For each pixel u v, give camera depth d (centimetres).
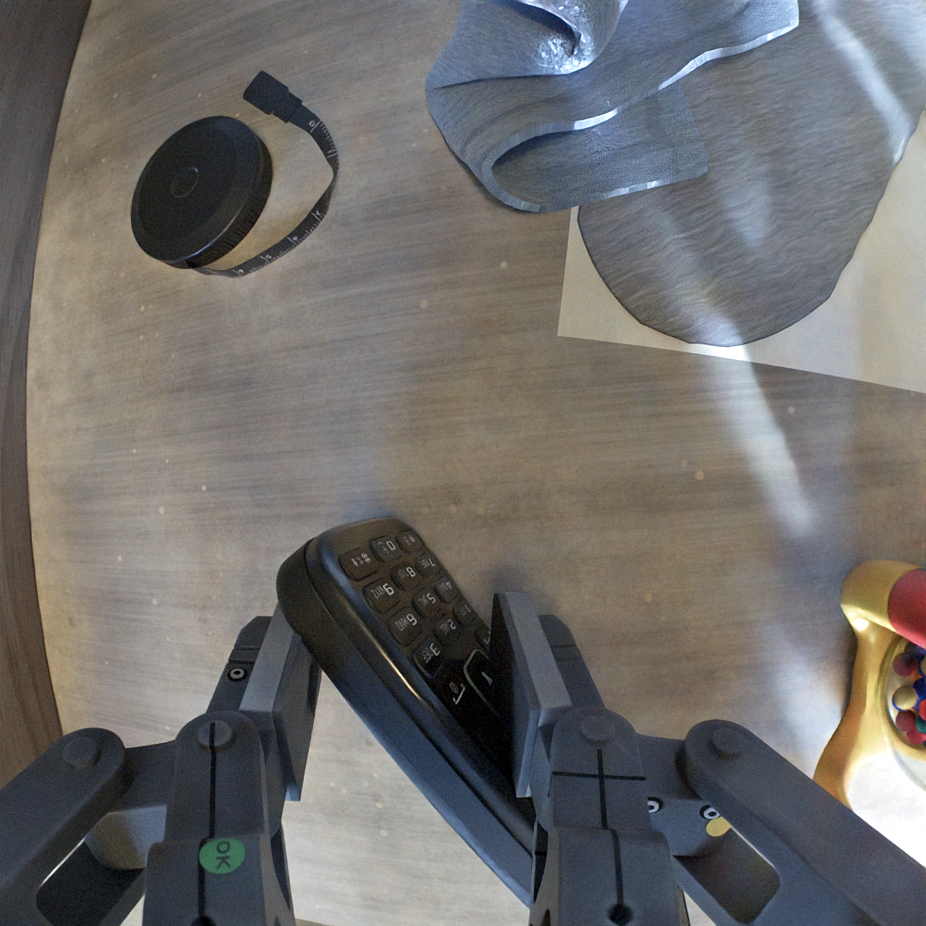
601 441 13.2
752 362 12.4
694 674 12.6
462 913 13.7
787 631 12.1
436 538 14.0
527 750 7.9
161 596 15.9
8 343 16.7
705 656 12.5
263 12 15.9
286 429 15.0
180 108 16.4
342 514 14.6
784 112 11.9
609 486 13.2
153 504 16.0
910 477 11.4
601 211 13.0
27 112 16.3
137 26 17.4
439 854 13.8
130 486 16.3
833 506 11.9
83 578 16.8
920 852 10.7
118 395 16.5
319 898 14.7
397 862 14.1
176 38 16.8
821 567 11.9
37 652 16.8
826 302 12.0
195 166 14.7
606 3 10.7
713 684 12.4
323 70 15.2
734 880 6.1
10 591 16.1
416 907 14.0
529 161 13.3
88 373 16.9
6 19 14.0
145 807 5.6
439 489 14.0
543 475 13.5
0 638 15.3
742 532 12.4
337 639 8.9
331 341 14.8
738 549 12.4
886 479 11.6
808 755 11.8
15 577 16.4
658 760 7.0
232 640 15.3
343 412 14.6
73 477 16.9
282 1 15.7
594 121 12.6
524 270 13.7
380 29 14.8
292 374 15.0
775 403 12.3
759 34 11.1
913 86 10.9
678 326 12.6
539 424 13.5
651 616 12.8
